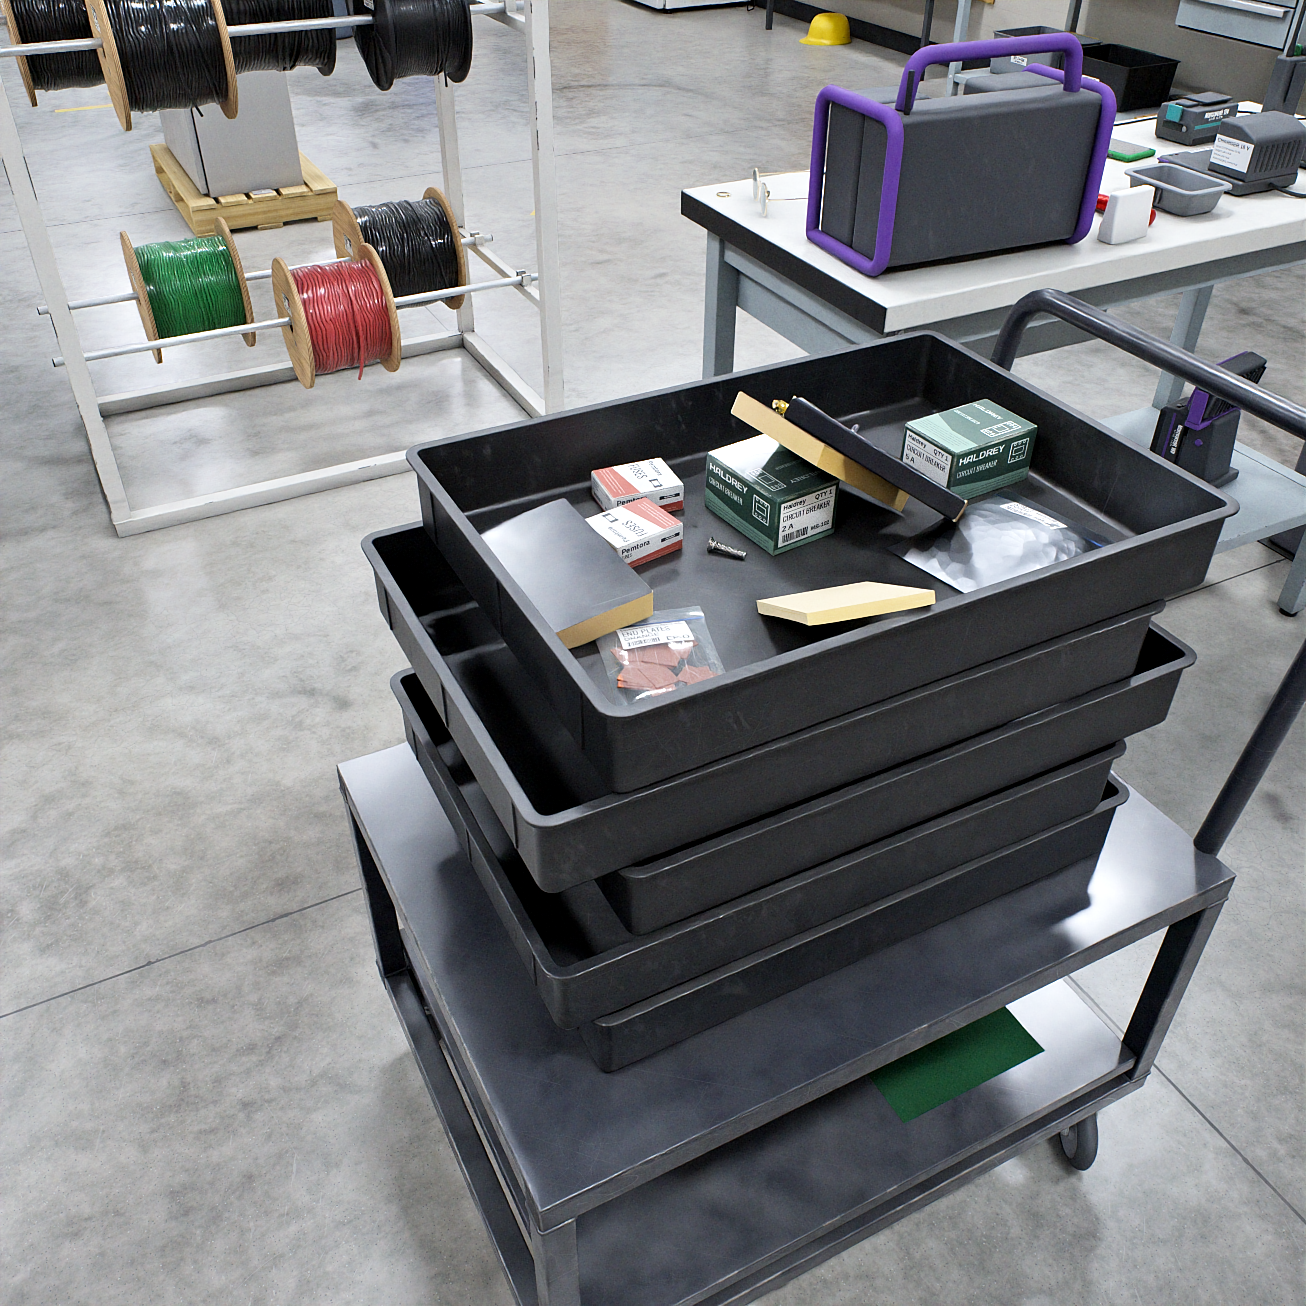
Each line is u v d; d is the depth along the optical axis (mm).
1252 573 2657
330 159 5163
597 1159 1017
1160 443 2411
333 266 2832
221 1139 1589
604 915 1112
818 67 6574
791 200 1854
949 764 1059
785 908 1062
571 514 1121
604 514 1132
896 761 1023
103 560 2687
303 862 1976
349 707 2287
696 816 938
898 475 1054
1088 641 1057
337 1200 1524
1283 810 2076
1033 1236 1489
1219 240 1736
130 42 2300
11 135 2236
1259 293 3969
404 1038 1712
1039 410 1222
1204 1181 1546
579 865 906
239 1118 1613
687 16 7714
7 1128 1601
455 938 1202
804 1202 1307
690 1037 1112
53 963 1814
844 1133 1371
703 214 1858
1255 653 2427
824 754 970
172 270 2900
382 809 1344
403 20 2505
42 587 2602
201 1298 1428
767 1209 1301
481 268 4134
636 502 1149
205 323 2979
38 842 2010
